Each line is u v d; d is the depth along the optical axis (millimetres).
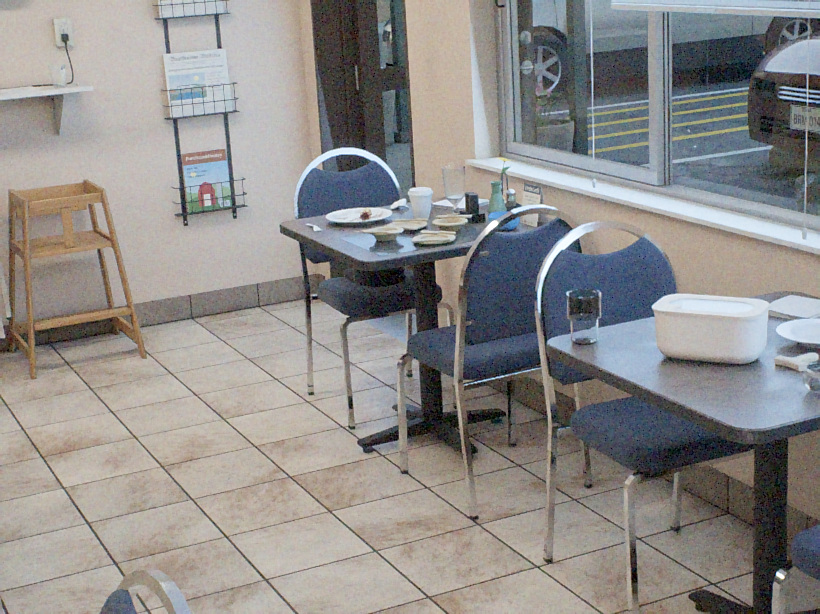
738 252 3858
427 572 3832
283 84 6507
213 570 3924
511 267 4031
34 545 4159
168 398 5425
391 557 3936
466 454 4116
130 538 4168
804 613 3359
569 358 3183
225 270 6578
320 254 5182
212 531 4182
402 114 11455
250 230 6590
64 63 6051
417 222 4640
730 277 3908
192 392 5485
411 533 4084
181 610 1724
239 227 6563
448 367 4169
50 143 6098
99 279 6323
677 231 4097
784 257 3689
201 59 6293
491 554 3918
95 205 6243
